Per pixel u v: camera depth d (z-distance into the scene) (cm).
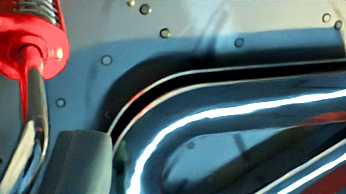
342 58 25.1
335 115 24.3
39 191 12.4
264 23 23.8
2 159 23.2
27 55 16.2
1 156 23.1
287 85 23.2
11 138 23.0
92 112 23.4
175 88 23.5
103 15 22.0
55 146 13.6
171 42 23.1
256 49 24.2
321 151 25.1
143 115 22.1
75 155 13.4
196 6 22.8
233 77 24.0
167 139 22.8
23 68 15.4
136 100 23.3
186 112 22.5
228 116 23.1
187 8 22.8
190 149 25.2
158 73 23.5
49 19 17.9
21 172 12.1
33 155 12.3
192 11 22.9
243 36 23.8
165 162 23.1
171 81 23.4
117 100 23.5
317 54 25.0
